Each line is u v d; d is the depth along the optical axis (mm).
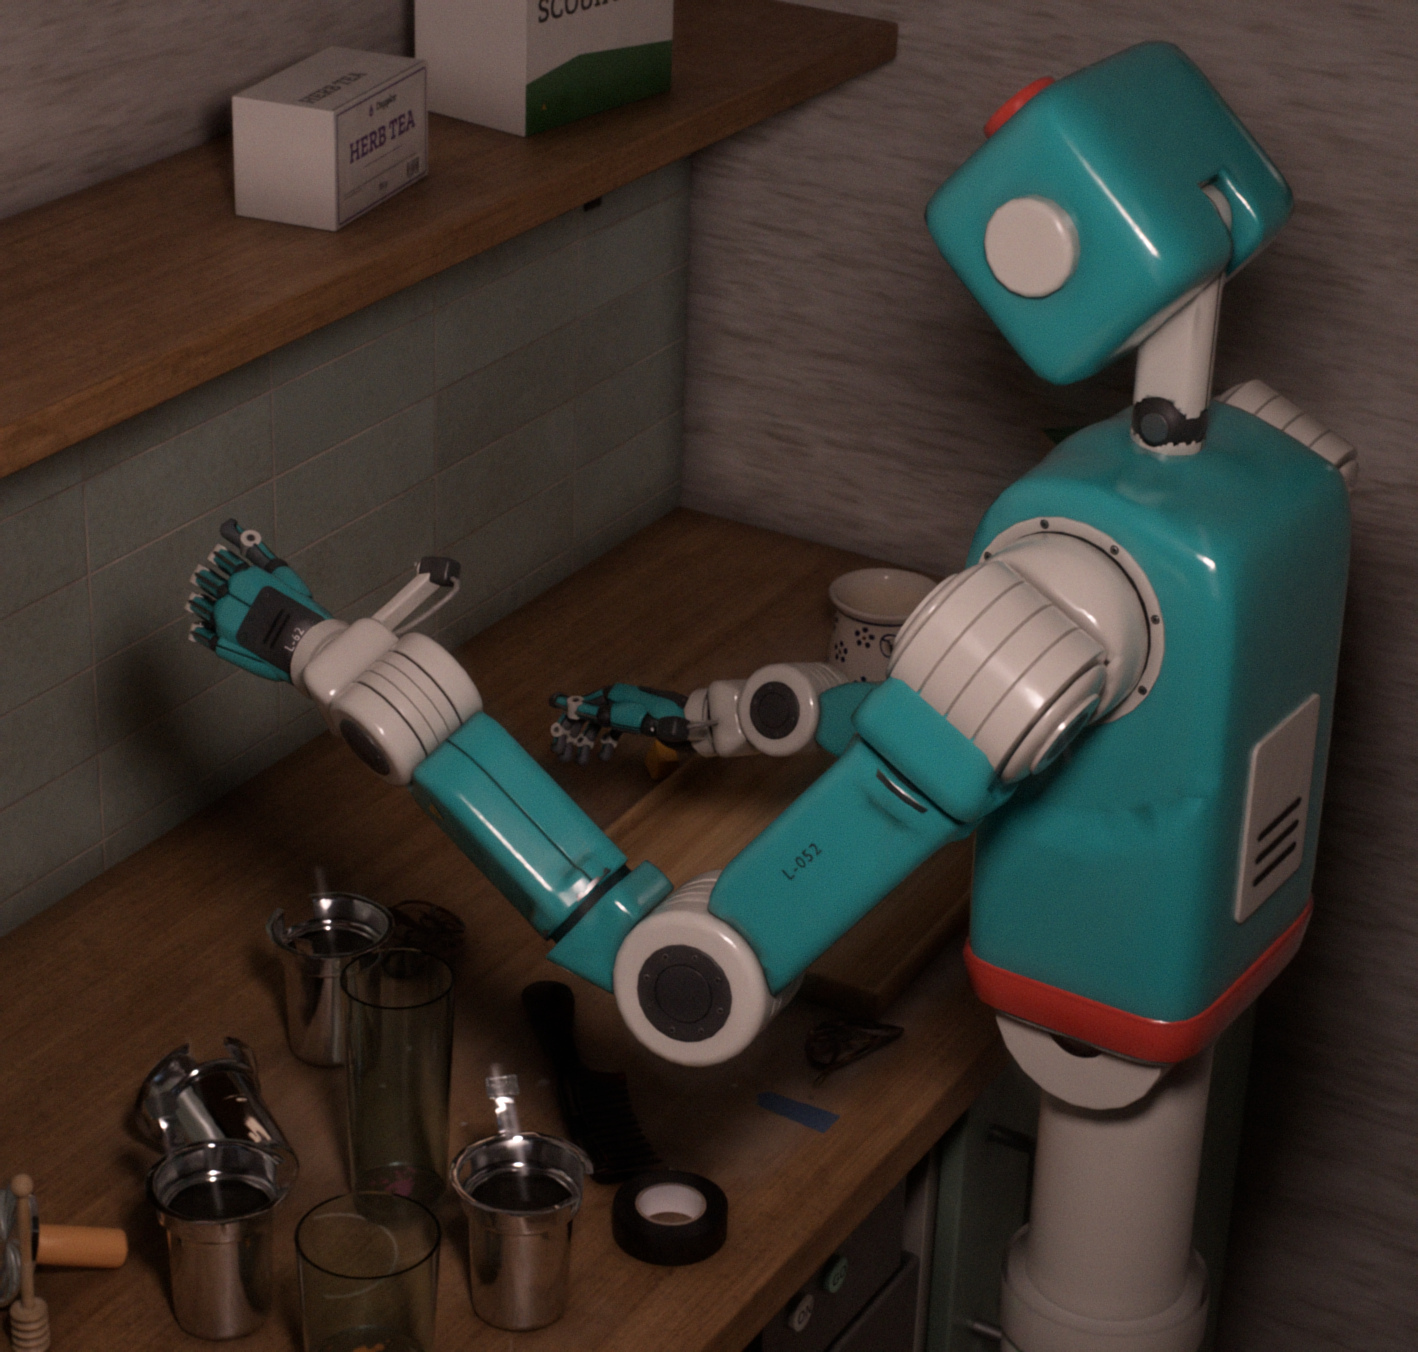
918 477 2688
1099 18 2455
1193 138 1540
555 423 2596
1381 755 2558
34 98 1965
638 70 2225
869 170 2606
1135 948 1605
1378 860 2594
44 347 1763
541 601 2630
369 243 1941
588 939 1596
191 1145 1770
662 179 2651
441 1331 1772
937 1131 2008
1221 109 1573
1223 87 2423
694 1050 1581
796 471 2749
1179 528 1529
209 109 2117
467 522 2515
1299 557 1577
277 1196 1731
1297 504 1579
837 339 2680
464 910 2181
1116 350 1530
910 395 2663
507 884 1615
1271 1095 2730
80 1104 1956
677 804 2314
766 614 2623
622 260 2626
